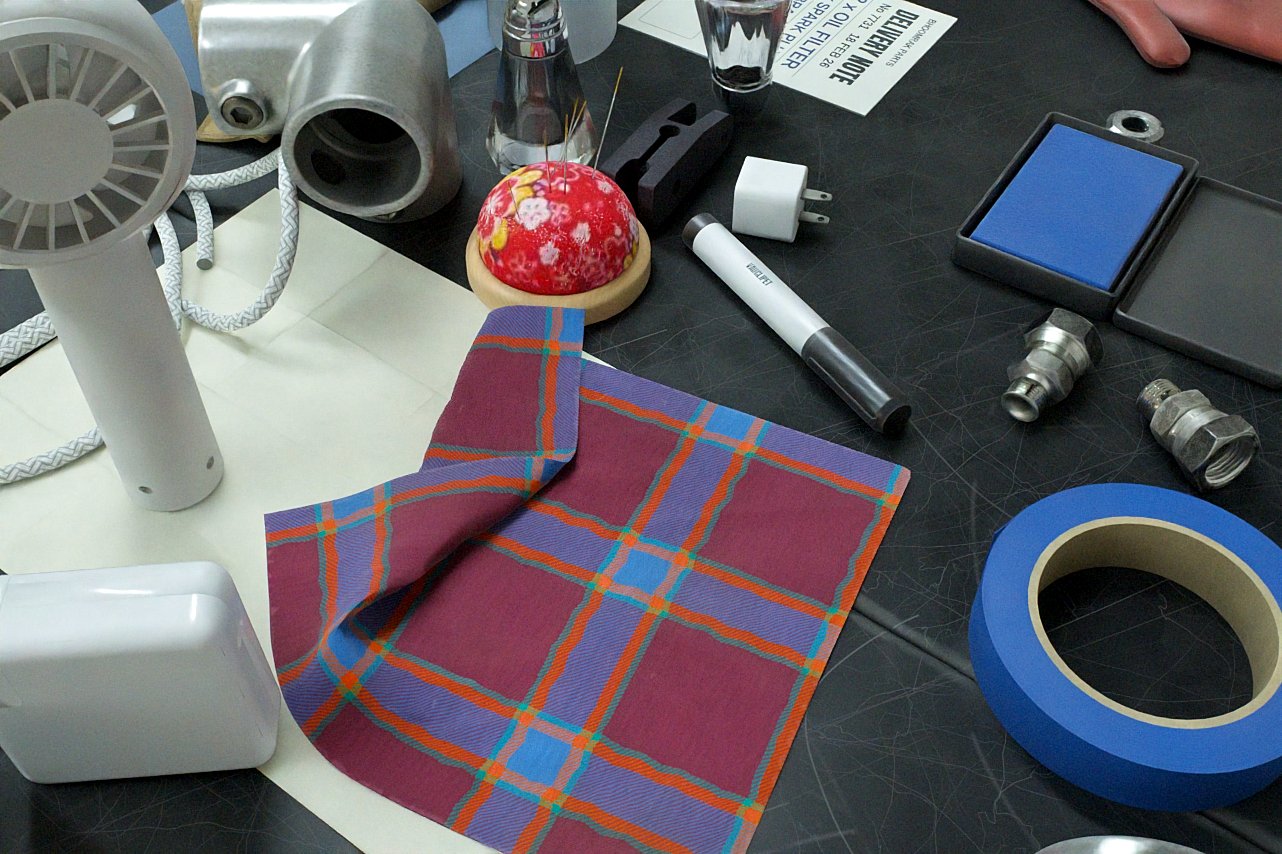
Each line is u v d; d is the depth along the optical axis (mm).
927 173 638
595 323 571
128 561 488
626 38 716
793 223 593
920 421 534
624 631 466
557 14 591
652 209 600
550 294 563
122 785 431
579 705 447
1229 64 698
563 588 478
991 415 536
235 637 392
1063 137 634
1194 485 508
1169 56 687
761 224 598
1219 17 695
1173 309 572
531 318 557
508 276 561
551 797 425
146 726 404
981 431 530
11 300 582
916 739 441
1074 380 531
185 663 381
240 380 549
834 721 445
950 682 455
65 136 384
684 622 469
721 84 643
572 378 546
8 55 374
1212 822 422
